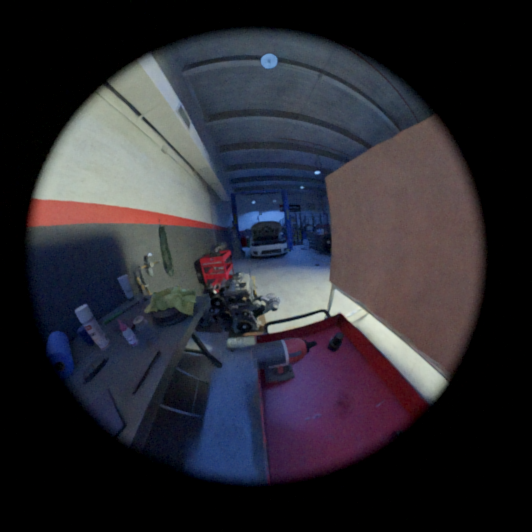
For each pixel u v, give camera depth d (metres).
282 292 2.010
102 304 0.244
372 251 0.356
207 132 2.051
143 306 0.434
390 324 0.205
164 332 0.289
